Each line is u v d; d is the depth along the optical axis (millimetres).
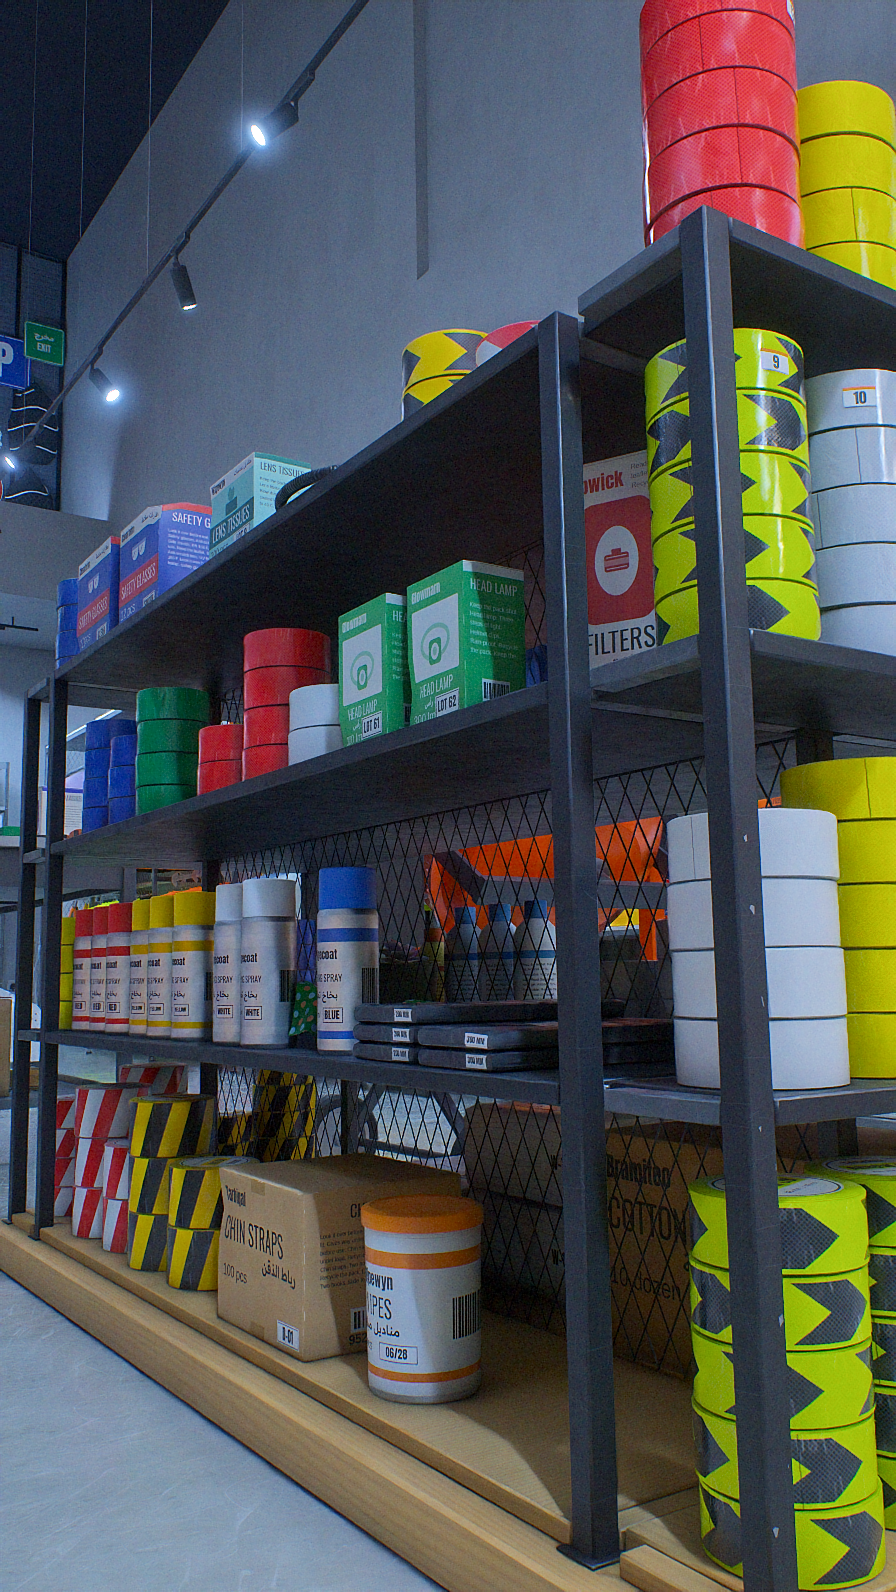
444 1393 1157
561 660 970
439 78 6281
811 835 872
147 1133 1723
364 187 6735
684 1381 1222
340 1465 1105
